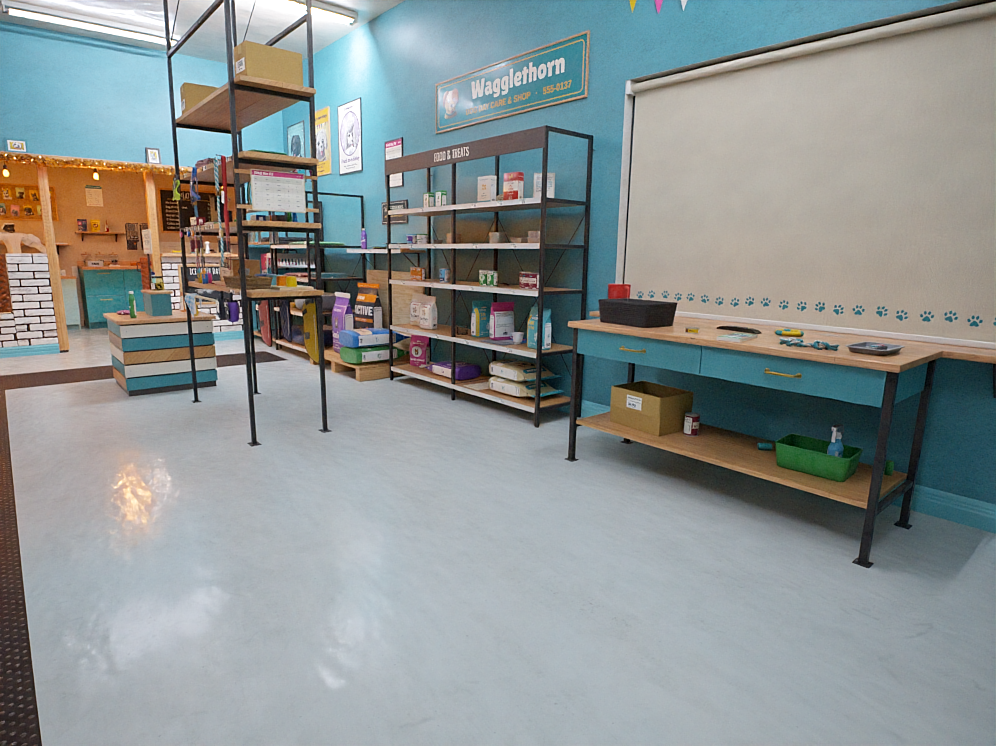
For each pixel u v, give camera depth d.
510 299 4.662
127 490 2.775
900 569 2.166
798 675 1.603
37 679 1.525
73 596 1.907
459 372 4.695
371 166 6.026
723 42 3.118
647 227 3.690
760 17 2.955
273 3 5.111
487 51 4.516
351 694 1.514
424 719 1.436
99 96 6.286
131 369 4.532
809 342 2.510
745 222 3.210
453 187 4.295
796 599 1.971
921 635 1.776
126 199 8.907
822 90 2.837
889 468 2.466
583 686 1.558
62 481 2.862
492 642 1.734
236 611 1.856
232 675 1.570
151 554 2.192
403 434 3.733
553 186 3.956
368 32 5.772
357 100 6.069
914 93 2.552
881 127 2.667
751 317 3.247
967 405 2.502
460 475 3.056
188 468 3.077
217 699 1.482
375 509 2.630
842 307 2.885
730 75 3.174
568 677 1.592
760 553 2.283
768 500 2.792
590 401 4.155
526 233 4.436
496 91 4.482
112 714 1.419
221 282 4.279
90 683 1.520
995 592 2.010
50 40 5.927
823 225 2.909
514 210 4.436
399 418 4.095
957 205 2.485
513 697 1.515
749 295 3.240
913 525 2.535
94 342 7.231
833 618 1.864
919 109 2.546
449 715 1.451
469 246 4.235
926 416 2.424
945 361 2.545
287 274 6.532
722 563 2.205
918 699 1.509
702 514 2.630
